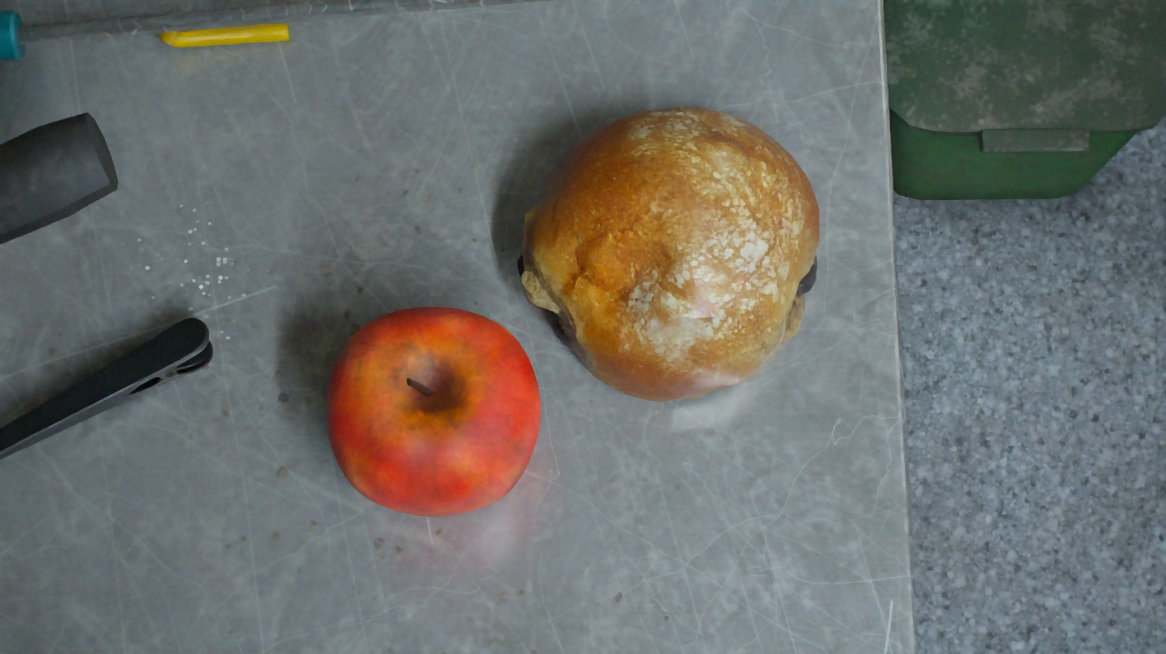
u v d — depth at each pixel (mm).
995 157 1584
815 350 720
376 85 754
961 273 1677
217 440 715
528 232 701
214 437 715
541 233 692
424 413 647
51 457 714
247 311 729
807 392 716
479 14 762
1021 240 1685
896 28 1528
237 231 738
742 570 697
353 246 735
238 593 698
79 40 762
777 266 679
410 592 697
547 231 690
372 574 699
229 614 696
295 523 705
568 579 698
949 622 1592
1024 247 1683
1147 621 1589
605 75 754
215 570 701
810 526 702
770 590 695
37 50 761
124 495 709
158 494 709
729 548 700
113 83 756
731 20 759
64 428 706
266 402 718
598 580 697
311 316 728
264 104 753
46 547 704
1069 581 1600
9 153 645
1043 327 1662
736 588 696
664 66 754
